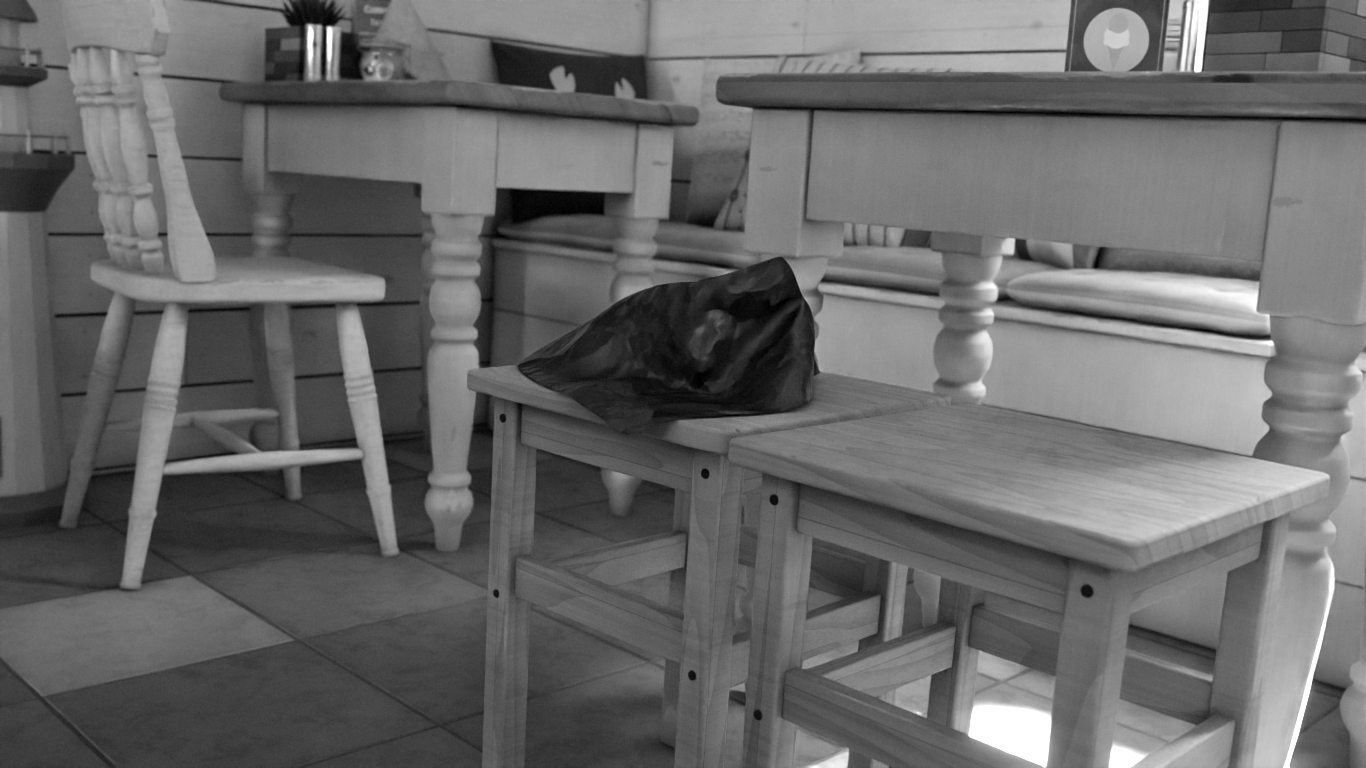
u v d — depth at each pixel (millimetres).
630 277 2354
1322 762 1530
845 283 2354
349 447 2862
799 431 1025
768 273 1171
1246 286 2026
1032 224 1286
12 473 2147
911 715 925
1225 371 1852
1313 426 1113
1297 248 1102
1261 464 1003
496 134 2062
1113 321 1960
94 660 1615
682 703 1090
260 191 2445
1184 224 1178
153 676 1579
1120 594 798
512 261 3017
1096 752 811
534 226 2941
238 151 2595
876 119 1407
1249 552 962
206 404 2633
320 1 2556
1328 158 1079
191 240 1851
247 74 2583
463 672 1656
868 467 912
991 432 1069
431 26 2860
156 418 1878
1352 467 1736
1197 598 1905
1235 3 1357
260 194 2459
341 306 2034
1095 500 854
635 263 2343
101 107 1880
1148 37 1401
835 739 965
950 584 1182
